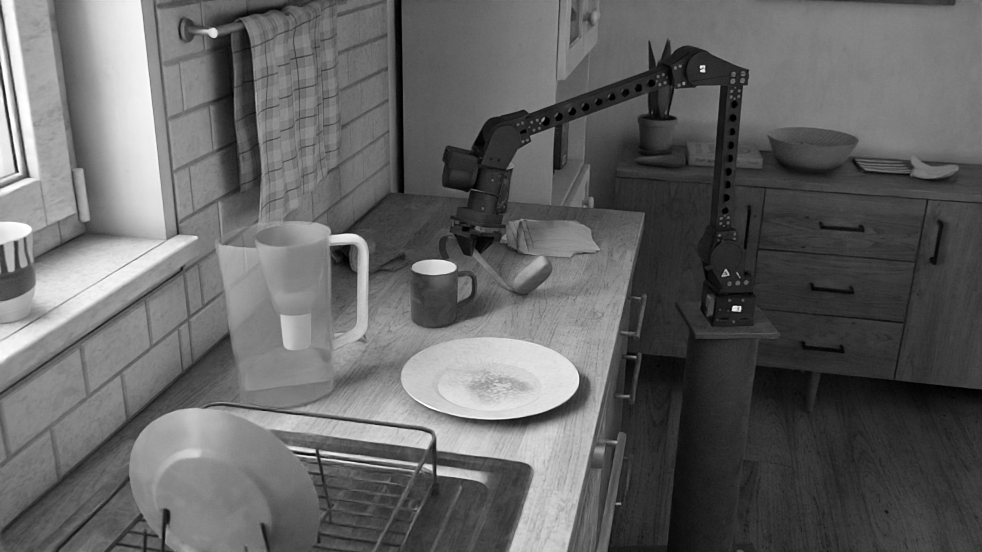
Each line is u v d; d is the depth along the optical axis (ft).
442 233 6.872
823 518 8.874
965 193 9.448
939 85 10.414
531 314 5.544
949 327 9.941
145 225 4.510
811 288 9.946
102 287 3.947
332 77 5.696
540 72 7.406
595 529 5.983
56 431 3.805
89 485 3.855
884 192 9.587
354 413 4.435
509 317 5.498
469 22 7.385
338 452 4.105
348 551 3.404
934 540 8.593
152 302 4.411
